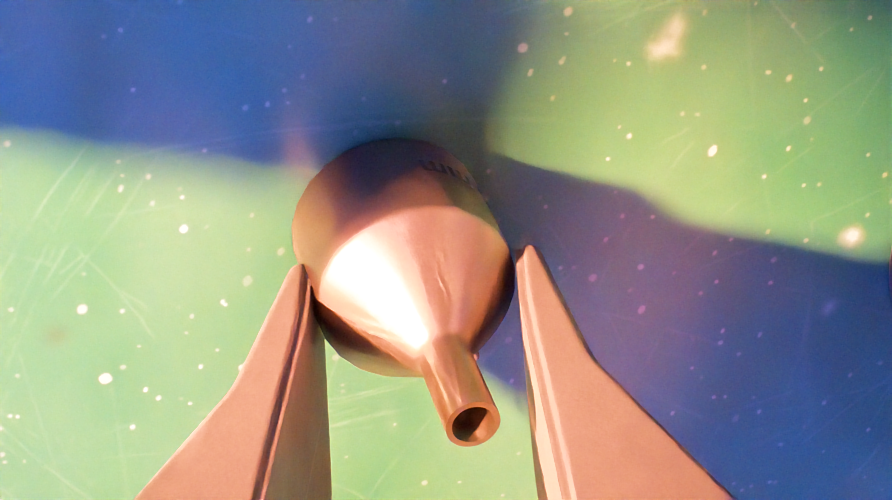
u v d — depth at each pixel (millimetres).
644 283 244
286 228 223
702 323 251
